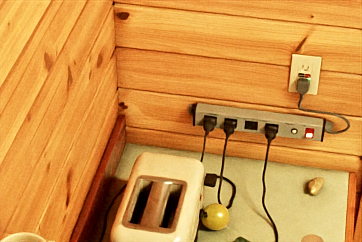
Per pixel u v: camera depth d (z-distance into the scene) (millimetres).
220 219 2088
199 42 2126
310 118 2198
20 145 1543
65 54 1750
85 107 1960
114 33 2149
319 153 2280
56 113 1740
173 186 1992
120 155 2313
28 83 1543
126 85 2254
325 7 2000
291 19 2037
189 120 2290
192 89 2223
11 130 1485
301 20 2034
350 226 2143
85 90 1941
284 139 2271
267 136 2177
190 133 2317
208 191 2234
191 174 2010
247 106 2224
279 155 2309
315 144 2262
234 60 2147
